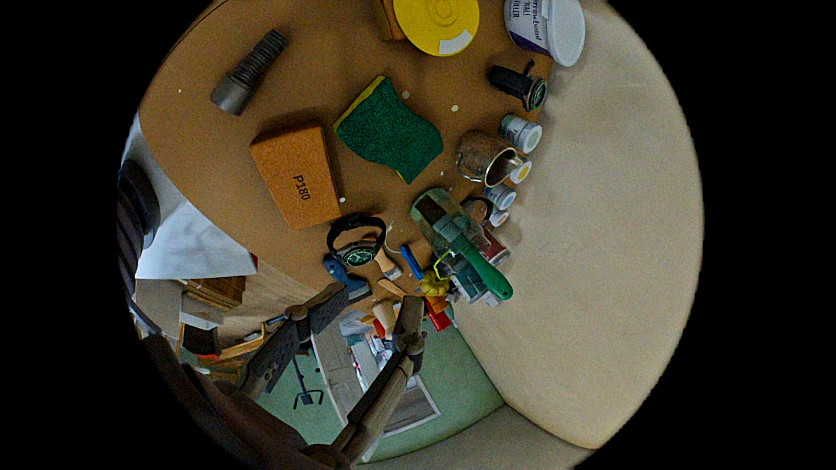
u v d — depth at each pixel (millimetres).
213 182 108
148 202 93
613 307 236
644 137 106
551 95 235
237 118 92
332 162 169
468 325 1639
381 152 162
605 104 149
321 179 149
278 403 1586
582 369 338
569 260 354
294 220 163
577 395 346
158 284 315
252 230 167
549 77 215
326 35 85
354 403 1470
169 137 53
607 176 203
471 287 552
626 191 174
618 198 194
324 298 84
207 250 258
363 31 94
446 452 1009
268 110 104
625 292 203
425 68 139
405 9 74
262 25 53
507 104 216
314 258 257
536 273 494
